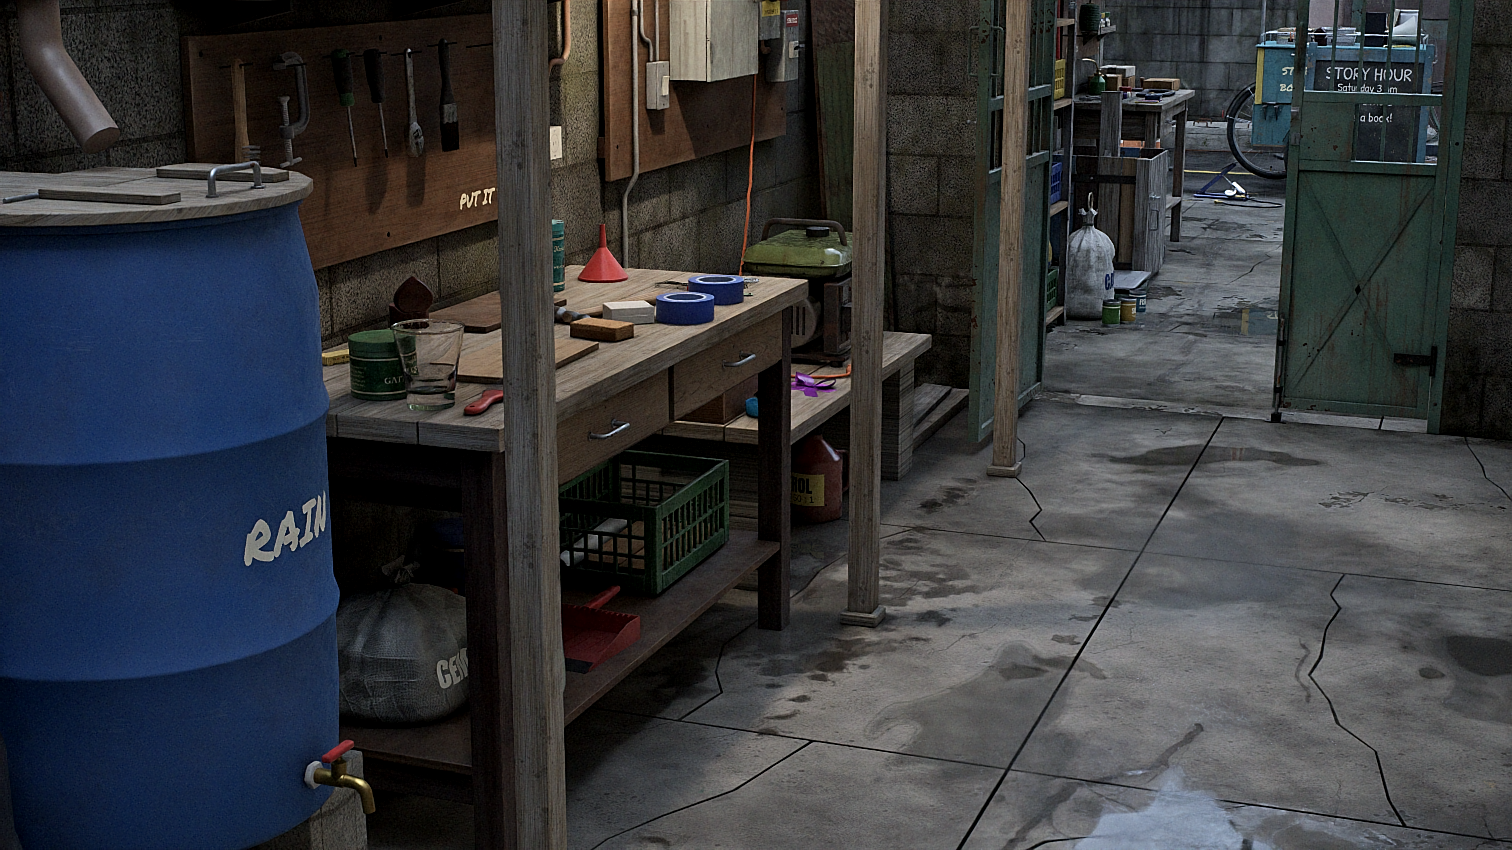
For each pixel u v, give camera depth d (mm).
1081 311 8349
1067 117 8074
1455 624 4668
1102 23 10164
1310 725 4069
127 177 2712
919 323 7004
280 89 3485
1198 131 15083
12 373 2407
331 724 2786
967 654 4473
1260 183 13049
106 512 2453
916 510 5594
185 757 2560
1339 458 6159
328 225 3668
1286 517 5531
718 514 4480
